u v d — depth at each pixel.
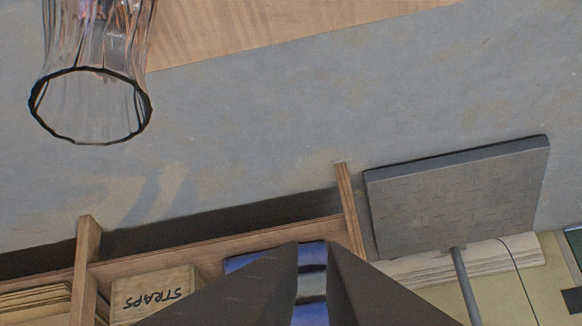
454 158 2.030
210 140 1.873
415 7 0.605
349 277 0.097
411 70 1.741
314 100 1.790
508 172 2.082
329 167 2.048
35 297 2.015
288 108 1.804
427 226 2.296
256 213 2.211
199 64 1.632
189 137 1.852
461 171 2.045
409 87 1.794
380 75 1.742
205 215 2.183
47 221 2.100
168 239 2.276
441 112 1.898
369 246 2.490
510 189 2.165
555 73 1.821
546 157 2.039
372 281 0.095
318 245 1.975
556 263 2.480
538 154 2.021
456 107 1.888
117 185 1.991
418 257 2.571
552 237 2.544
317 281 1.904
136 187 2.011
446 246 2.433
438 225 2.297
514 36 1.686
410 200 2.145
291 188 2.116
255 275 0.097
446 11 1.590
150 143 1.852
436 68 1.747
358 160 2.038
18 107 1.676
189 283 1.985
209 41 0.608
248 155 1.951
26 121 1.720
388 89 1.791
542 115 1.967
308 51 1.641
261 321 0.083
